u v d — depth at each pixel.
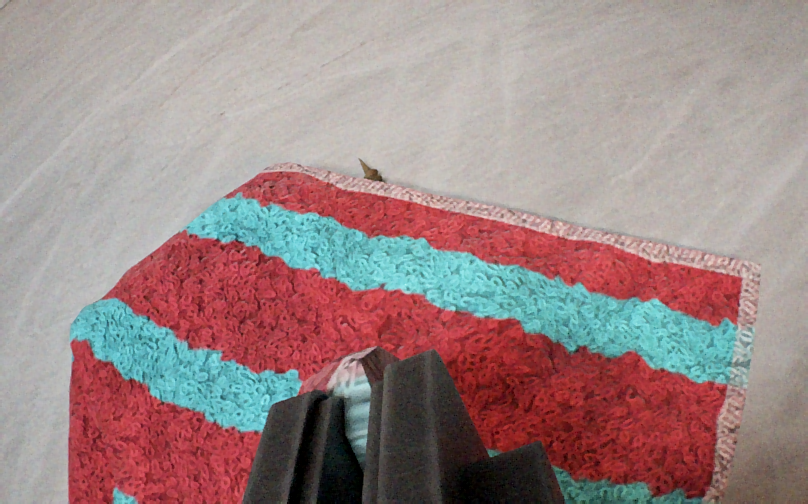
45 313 0.162
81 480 0.111
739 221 0.121
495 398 0.103
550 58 0.162
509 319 0.111
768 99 0.136
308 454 0.051
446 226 0.129
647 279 0.115
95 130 0.208
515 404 0.102
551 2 0.176
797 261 0.112
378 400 0.055
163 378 0.114
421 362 0.055
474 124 0.155
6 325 0.165
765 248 0.116
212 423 0.110
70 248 0.174
